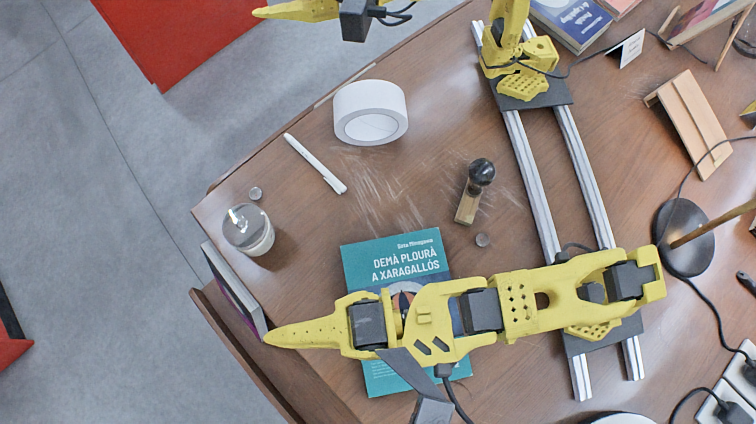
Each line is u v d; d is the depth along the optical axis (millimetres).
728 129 691
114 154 1676
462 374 545
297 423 716
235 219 558
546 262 610
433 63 727
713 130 664
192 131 1699
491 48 587
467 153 670
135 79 1808
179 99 1755
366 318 304
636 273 334
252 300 626
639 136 682
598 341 548
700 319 574
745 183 652
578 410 541
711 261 590
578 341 549
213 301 833
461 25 757
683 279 592
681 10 798
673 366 552
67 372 1367
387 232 631
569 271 336
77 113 1763
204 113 1726
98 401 1335
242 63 1807
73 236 1555
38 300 1461
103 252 1532
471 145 675
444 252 599
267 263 618
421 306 322
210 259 643
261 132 1688
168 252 1532
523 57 626
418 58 731
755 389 525
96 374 1370
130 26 1362
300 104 1726
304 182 658
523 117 691
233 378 1385
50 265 1512
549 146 674
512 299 325
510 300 324
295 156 672
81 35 1946
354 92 587
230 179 661
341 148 675
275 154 674
